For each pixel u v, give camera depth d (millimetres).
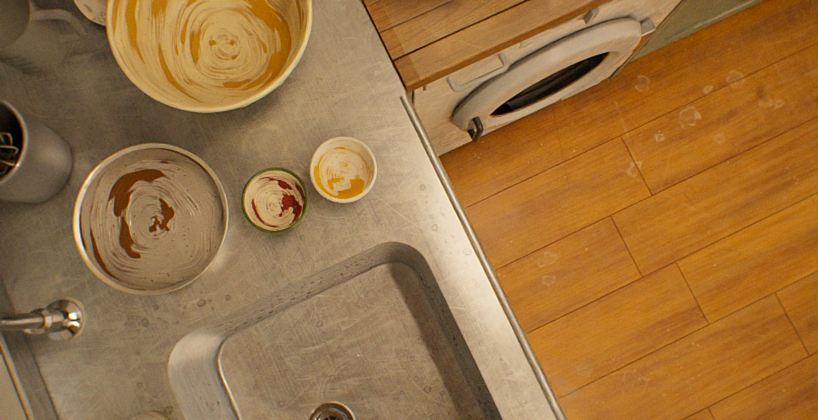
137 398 993
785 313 1905
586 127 1976
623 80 1996
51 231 1026
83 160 1041
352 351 1210
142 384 996
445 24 1074
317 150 998
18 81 1058
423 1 1079
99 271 982
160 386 995
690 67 2003
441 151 1901
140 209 1028
